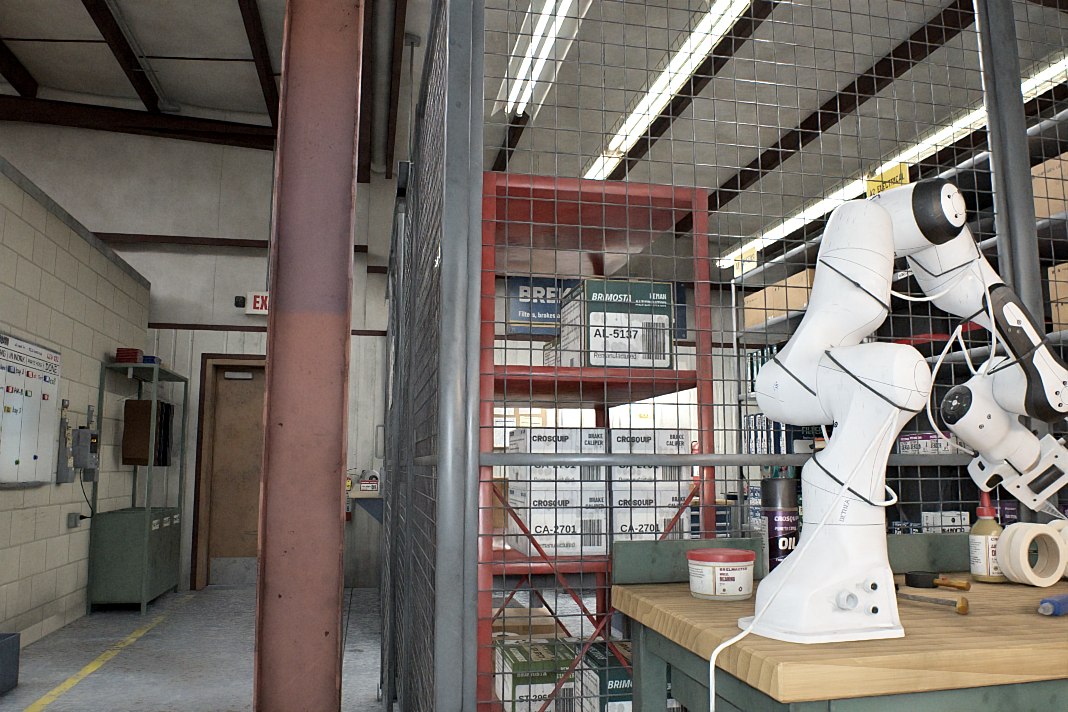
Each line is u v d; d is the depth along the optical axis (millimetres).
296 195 2812
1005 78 1870
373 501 5210
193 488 7163
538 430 1633
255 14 5969
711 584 1313
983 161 2548
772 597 1004
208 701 3715
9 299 4419
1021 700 962
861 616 1025
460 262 1550
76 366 5498
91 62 6960
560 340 1940
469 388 1539
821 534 1076
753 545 1546
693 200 1725
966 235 1290
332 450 2726
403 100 6434
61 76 7276
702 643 1087
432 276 2196
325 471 2712
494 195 1605
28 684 3901
